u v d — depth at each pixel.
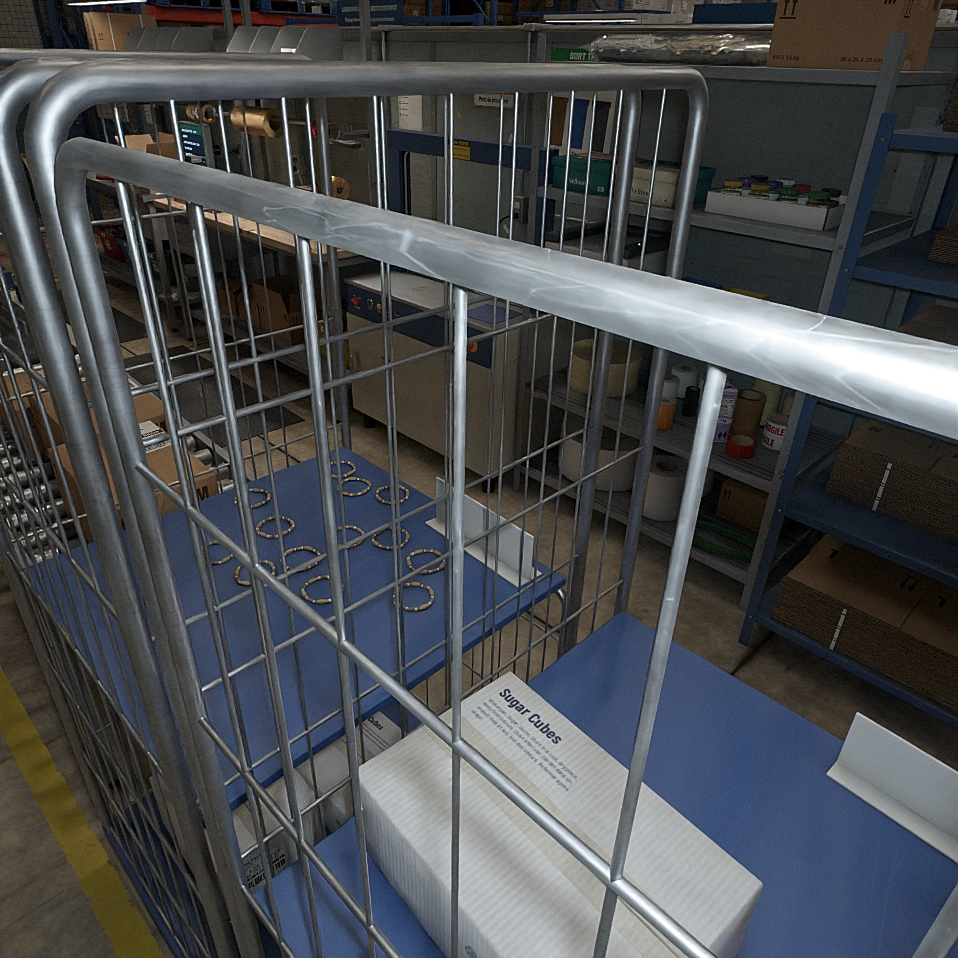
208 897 0.895
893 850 0.852
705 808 0.895
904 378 0.125
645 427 1.057
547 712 0.861
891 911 0.791
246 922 0.777
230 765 0.934
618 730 0.996
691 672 1.092
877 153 1.692
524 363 2.975
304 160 4.573
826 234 2.030
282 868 1.513
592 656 1.117
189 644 0.584
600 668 1.095
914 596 2.209
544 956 0.628
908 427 1.853
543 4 13.047
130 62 0.428
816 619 2.254
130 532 0.540
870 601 2.187
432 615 1.190
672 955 0.631
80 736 1.468
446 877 0.686
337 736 0.990
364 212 0.222
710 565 2.653
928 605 2.174
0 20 8.345
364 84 0.531
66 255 0.437
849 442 2.173
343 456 1.648
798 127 2.480
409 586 1.254
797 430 2.064
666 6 12.477
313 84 0.503
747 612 2.405
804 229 2.084
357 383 3.674
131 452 0.489
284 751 0.476
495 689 0.890
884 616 2.130
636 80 0.741
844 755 0.942
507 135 3.375
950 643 2.036
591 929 0.648
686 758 0.958
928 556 1.975
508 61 3.231
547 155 0.837
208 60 0.545
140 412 1.881
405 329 3.238
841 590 2.229
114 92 0.423
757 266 2.745
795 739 0.989
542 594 1.247
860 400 0.132
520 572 1.142
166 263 5.191
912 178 2.294
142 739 0.874
